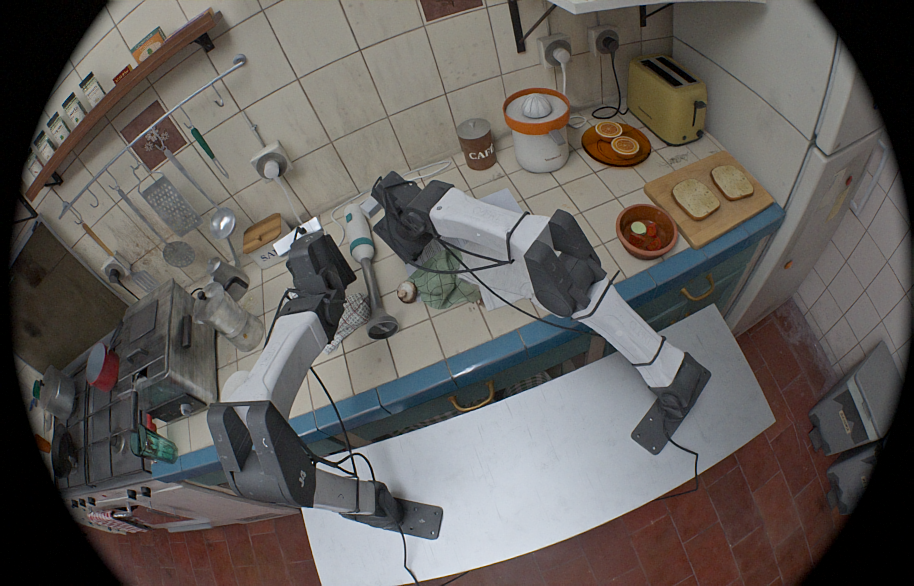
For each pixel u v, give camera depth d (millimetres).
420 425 1089
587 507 636
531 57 946
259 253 1005
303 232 662
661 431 666
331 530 698
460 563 626
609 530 1257
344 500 509
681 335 761
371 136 995
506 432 747
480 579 1255
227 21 611
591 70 1024
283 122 868
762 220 806
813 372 1301
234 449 374
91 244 827
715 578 1006
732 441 620
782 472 1141
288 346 478
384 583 623
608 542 1232
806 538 924
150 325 782
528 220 563
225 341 964
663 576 1089
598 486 652
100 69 512
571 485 666
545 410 753
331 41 755
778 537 992
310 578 1340
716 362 711
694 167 907
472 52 892
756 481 1168
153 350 742
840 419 967
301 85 814
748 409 641
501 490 689
